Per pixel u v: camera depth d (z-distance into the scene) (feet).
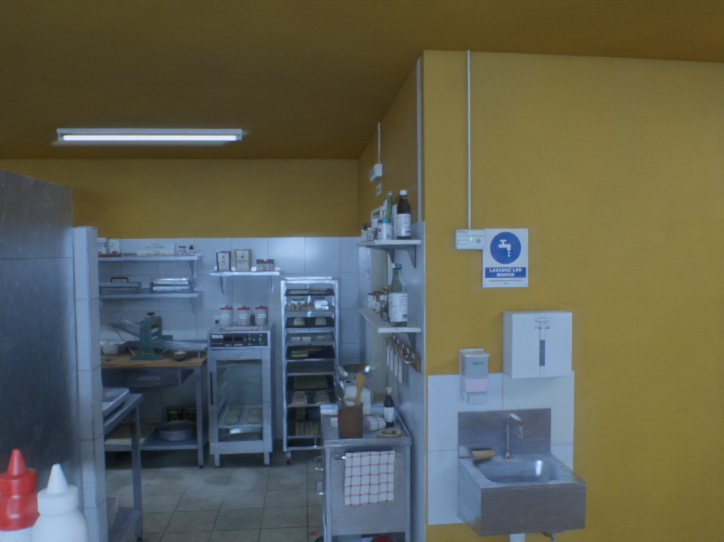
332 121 12.337
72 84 9.289
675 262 8.418
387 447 8.841
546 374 7.865
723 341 8.546
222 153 16.209
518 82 8.078
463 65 7.991
